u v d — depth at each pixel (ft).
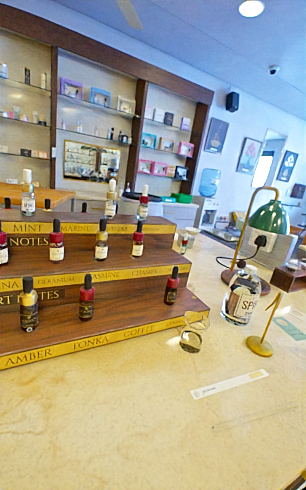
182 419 0.886
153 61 8.090
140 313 1.357
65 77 7.024
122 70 6.907
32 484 0.636
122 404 0.907
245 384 1.088
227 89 9.911
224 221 11.253
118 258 1.555
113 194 1.630
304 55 6.927
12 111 6.719
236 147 11.337
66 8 6.480
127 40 7.482
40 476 0.658
